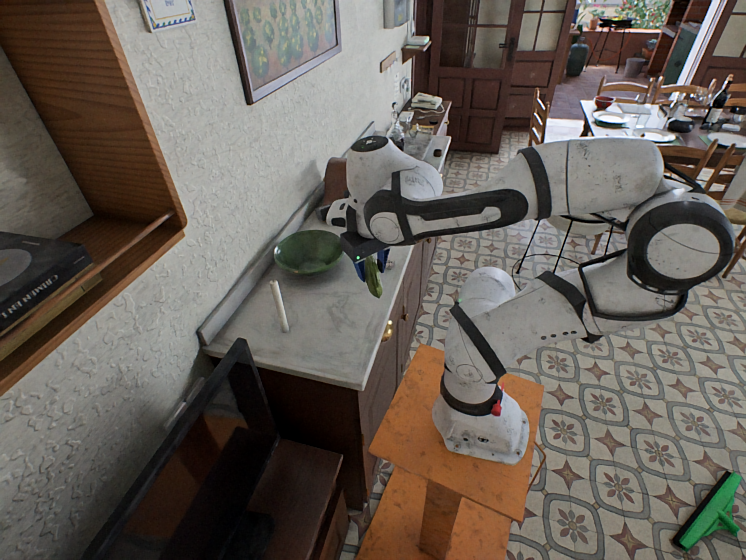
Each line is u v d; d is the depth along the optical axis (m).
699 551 1.471
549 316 0.611
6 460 0.655
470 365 0.632
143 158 0.616
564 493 1.635
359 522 1.566
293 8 1.299
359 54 1.991
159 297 0.930
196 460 0.761
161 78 0.839
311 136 1.596
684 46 5.442
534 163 0.549
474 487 0.818
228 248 1.165
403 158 0.681
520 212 0.557
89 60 0.535
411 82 3.283
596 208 0.546
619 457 1.746
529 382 1.012
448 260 2.870
